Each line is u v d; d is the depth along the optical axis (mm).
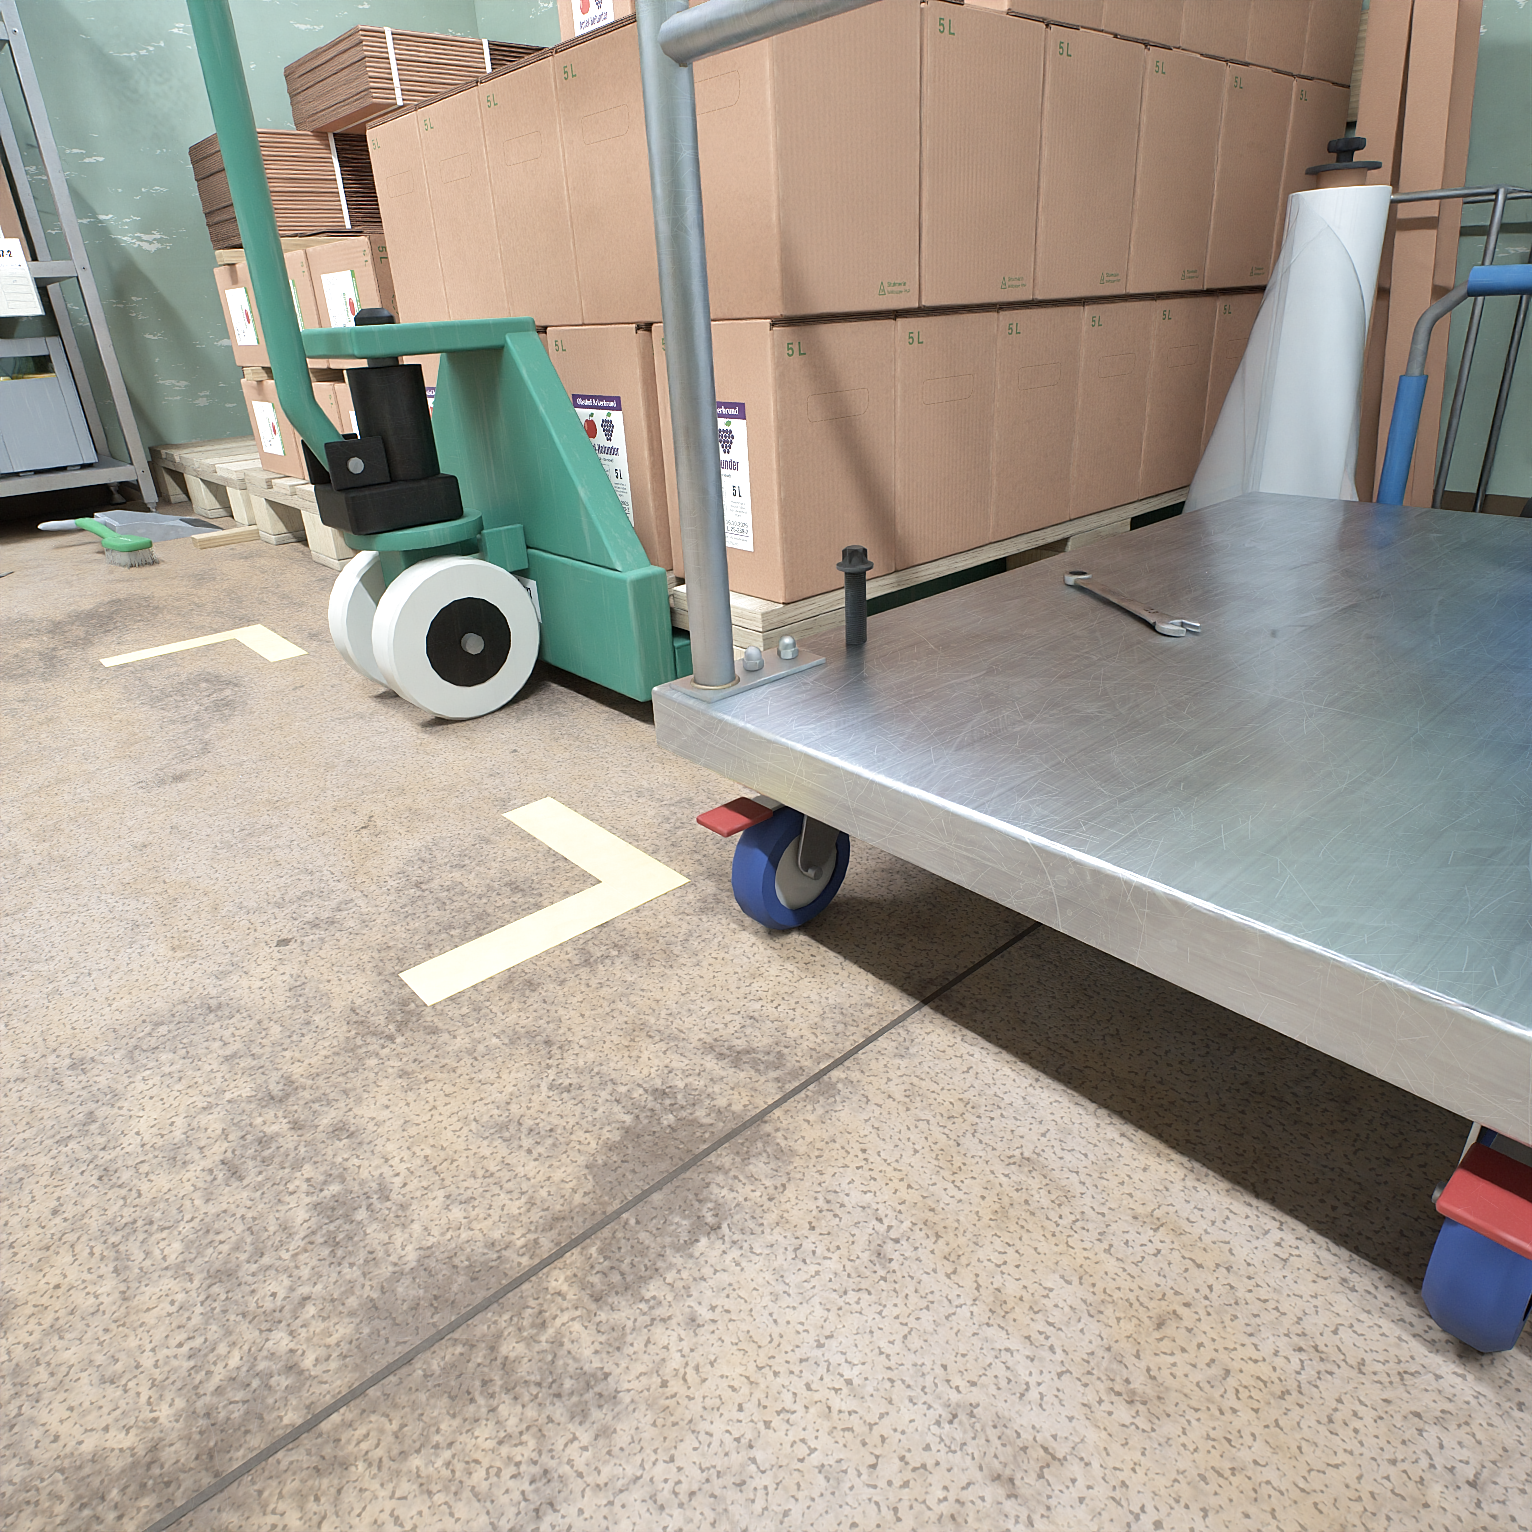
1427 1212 487
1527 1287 379
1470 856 436
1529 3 1320
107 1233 514
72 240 2204
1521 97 1355
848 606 735
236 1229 513
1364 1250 469
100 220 2601
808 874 707
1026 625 766
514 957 719
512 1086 599
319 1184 537
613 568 1044
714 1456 400
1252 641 707
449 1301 469
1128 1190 508
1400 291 1352
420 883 820
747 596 1028
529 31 2892
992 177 1012
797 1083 589
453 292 1305
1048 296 1121
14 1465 409
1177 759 539
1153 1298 453
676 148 538
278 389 1001
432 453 1093
